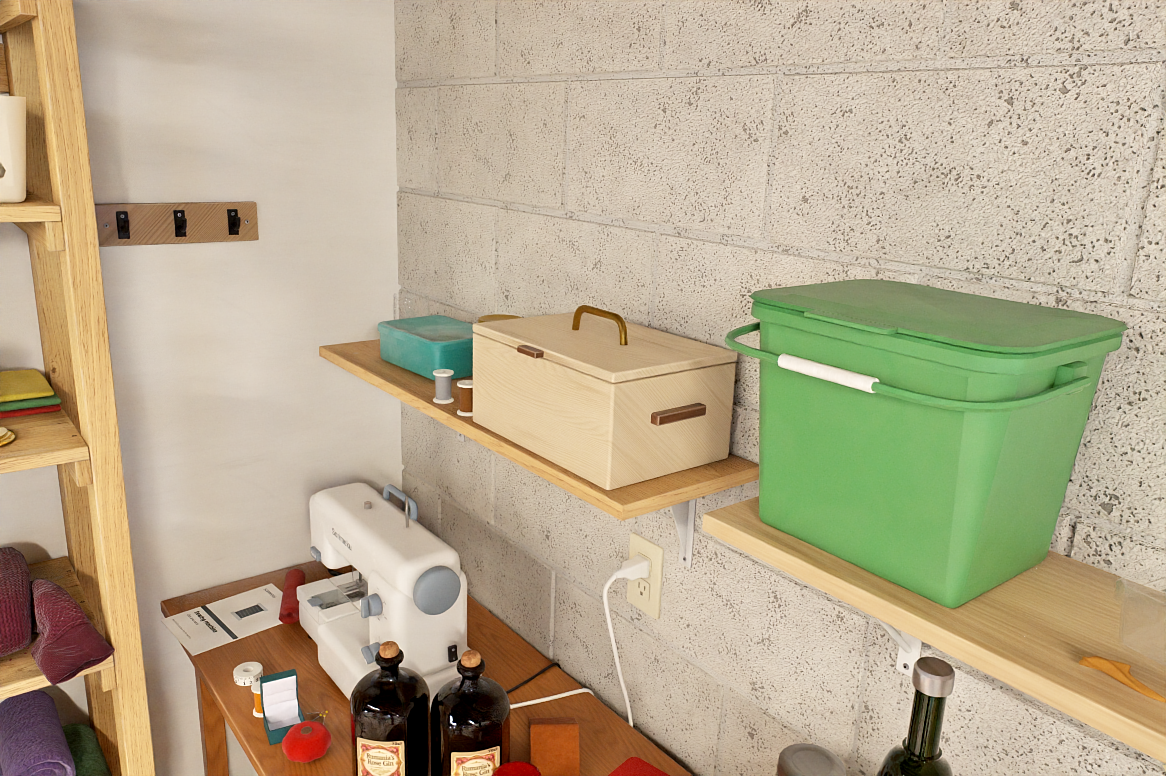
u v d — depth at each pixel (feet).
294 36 5.277
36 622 4.289
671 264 3.922
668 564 4.219
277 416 5.754
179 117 4.998
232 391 5.538
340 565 4.953
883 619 2.411
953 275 2.907
